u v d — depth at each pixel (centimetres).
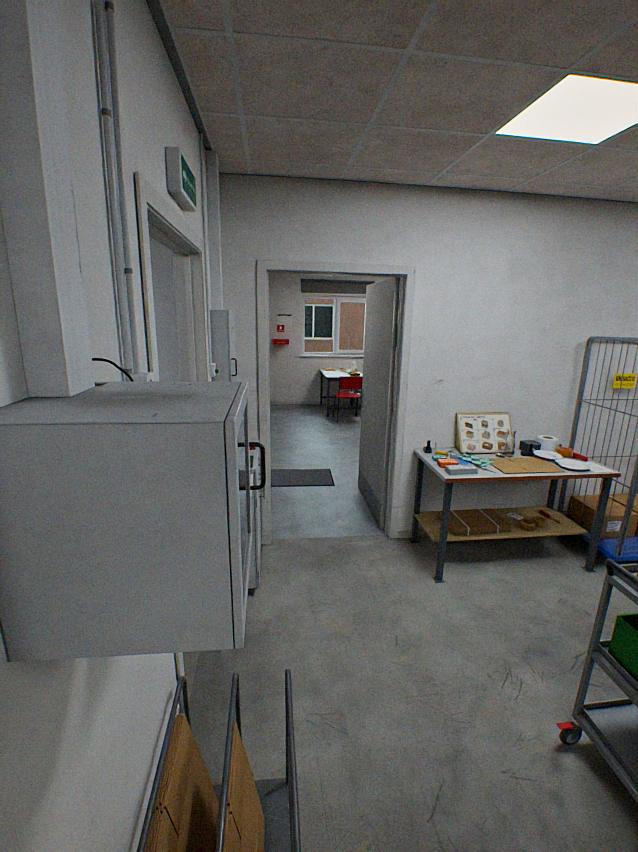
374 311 383.1
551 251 315.0
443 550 296.2
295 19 127.1
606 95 164.7
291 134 212.1
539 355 335.4
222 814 101.9
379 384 368.8
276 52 144.1
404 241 300.6
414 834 150.8
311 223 290.1
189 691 208.8
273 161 250.2
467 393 336.2
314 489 458.9
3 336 55.9
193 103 181.5
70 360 62.6
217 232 245.6
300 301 841.3
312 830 151.6
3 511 50.1
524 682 217.7
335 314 862.0
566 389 345.9
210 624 57.6
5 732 54.3
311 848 146.1
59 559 52.6
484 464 305.0
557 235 312.5
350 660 230.7
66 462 49.6
